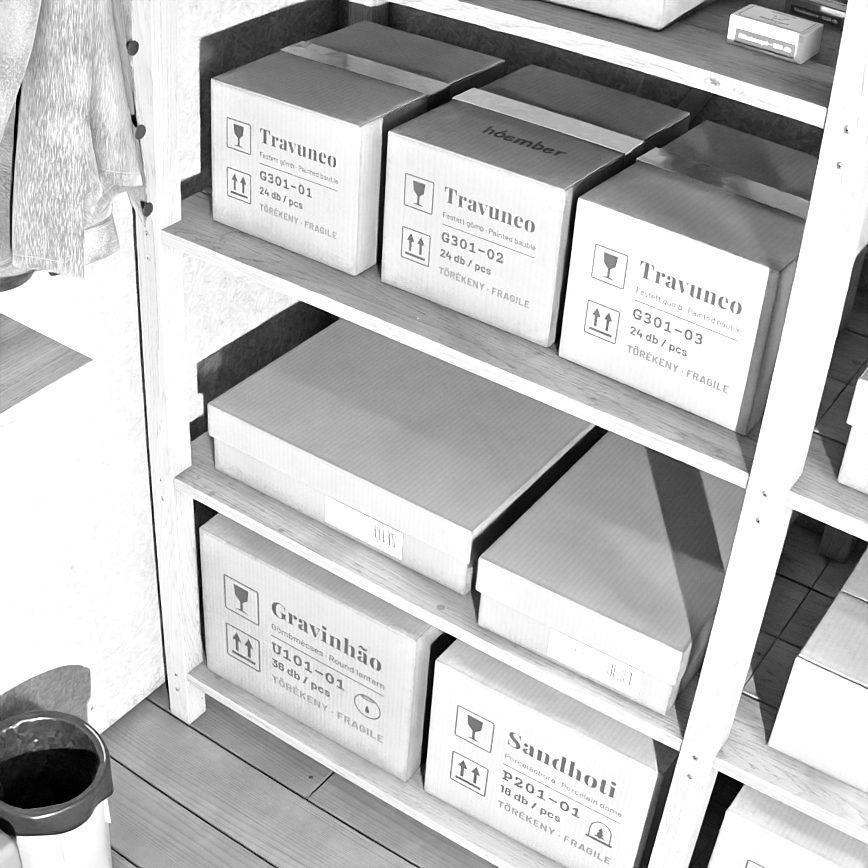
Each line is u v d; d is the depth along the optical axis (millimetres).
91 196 1485
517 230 1513
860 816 1514
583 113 1640
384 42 1814
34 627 1978
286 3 1941
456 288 1602
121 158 1521
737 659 1496
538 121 1605
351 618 1933
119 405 1966
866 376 1310
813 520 1956
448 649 1892
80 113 1432
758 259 1346
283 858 2051
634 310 1456
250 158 1692
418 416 1941
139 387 1990
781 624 1789
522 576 1668
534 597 1668
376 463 1842
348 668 1989
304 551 1872
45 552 1941
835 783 1557
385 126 1607
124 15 1457
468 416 1948
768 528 1394
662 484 1840
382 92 1656
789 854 1615
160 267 1783
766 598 1477
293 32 1981
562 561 1696
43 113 1434
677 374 1459
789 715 1562
